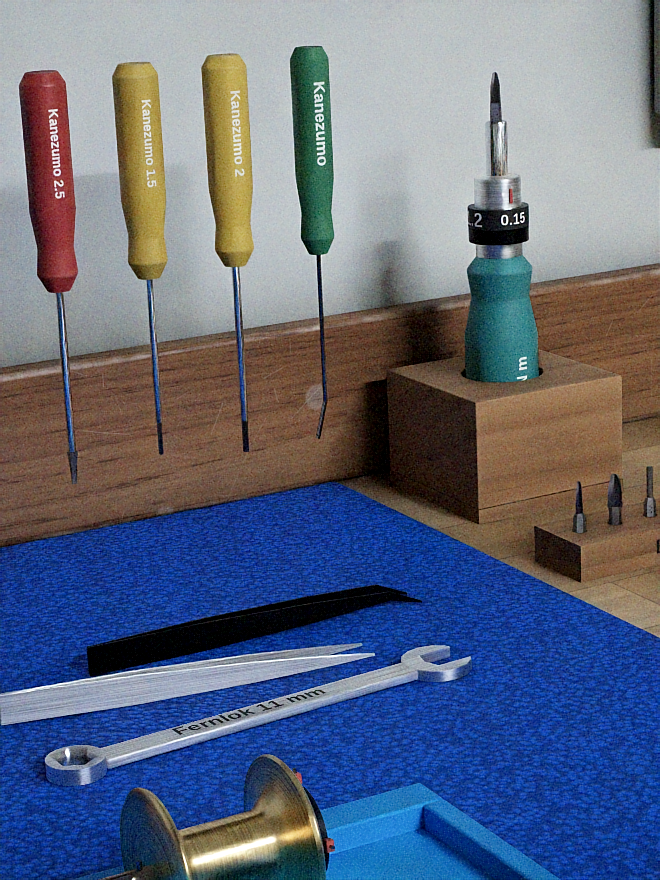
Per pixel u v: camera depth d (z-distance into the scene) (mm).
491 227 839
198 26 846
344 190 894
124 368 840
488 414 826
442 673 673
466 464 836
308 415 885
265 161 874
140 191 729
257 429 875
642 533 772
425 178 912
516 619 725
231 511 860
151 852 501
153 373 754
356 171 895
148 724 651
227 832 506
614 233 967
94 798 601
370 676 671
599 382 848
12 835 581
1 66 811
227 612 745
